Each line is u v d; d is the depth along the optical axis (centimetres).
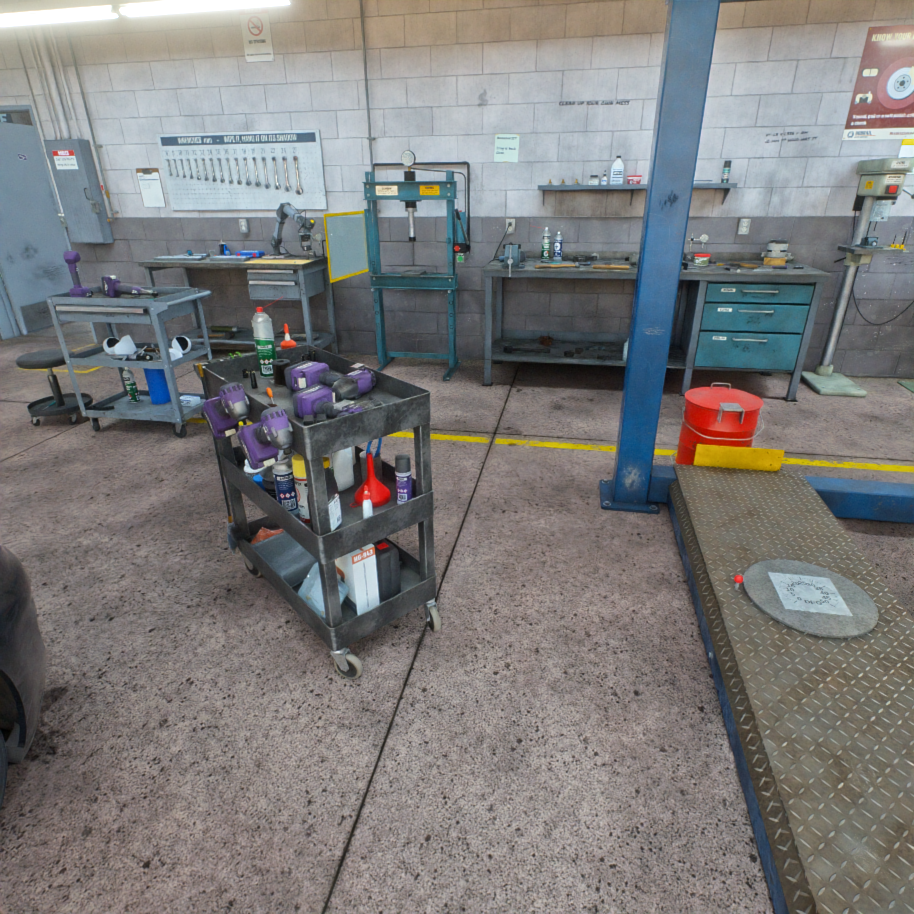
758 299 396.5
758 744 145.4
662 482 278.8
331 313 528.5
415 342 533.3
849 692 158.2
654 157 221.7
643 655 194.3
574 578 232.9
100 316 338.0
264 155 487.0
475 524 270.9
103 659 195.1
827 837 123.2
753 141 419.1
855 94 396.6
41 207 653.0
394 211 487.9
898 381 459.9
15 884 131.9
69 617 214.5
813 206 428.8
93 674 189.0
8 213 612.5
